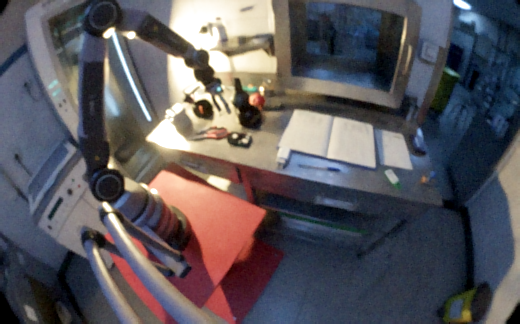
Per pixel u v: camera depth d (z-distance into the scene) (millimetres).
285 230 1111
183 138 781
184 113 813
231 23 819
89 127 244
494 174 612
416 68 618
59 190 638
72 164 739
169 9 817
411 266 894
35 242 574
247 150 686
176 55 373
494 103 1522
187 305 79
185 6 788
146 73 1298
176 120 793
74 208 750
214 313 881
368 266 1000
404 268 904
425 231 1050
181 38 348
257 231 1319
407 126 703
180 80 1241
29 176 631
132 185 395
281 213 1067
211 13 797
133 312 74
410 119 720
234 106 890
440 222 1051
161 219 440
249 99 884
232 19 800
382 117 763
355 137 663
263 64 952
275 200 958
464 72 3016
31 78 505
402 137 653
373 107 827
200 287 437
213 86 500
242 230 572
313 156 631
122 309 70
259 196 1314
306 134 699
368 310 767
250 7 725
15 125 434
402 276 866
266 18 750
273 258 1147
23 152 558
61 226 623
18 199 468
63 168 717
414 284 784
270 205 939
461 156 1140
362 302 823
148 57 1160
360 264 1025
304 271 1065
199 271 475
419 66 603
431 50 492
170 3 783
